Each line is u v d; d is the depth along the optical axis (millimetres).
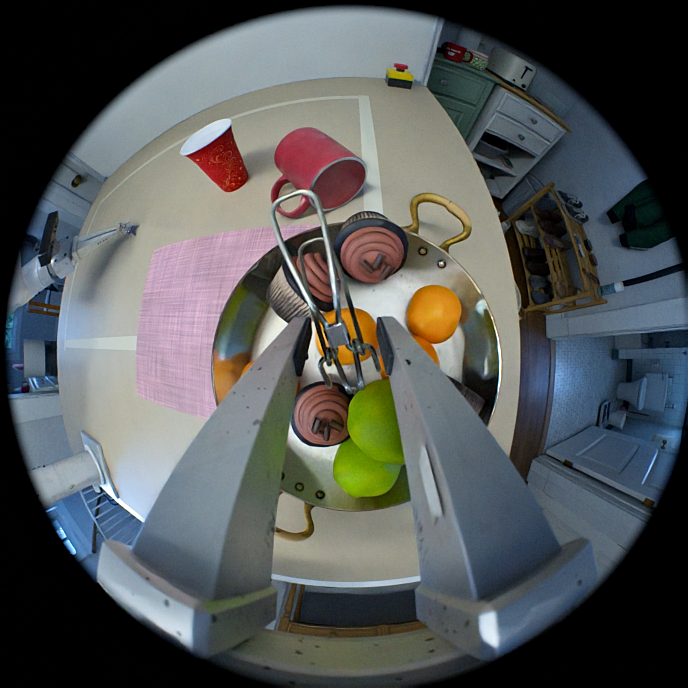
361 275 158
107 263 228
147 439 220
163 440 220
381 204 225
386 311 219
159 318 221
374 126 230
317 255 156
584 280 511
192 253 223
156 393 219
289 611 397
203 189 228
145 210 229
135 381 222
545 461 894
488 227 225
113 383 222
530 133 345
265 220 226
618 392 946
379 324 90
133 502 216
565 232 669
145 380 220
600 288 486
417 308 174
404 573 214
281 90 237
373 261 143
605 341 1001
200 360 220
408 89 236
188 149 129
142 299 222
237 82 182
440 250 179
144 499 217
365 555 215
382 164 227
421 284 212
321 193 186
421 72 188
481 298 180
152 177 232
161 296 222
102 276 227
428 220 225
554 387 998
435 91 334
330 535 217
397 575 214
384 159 228
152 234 227
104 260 228
